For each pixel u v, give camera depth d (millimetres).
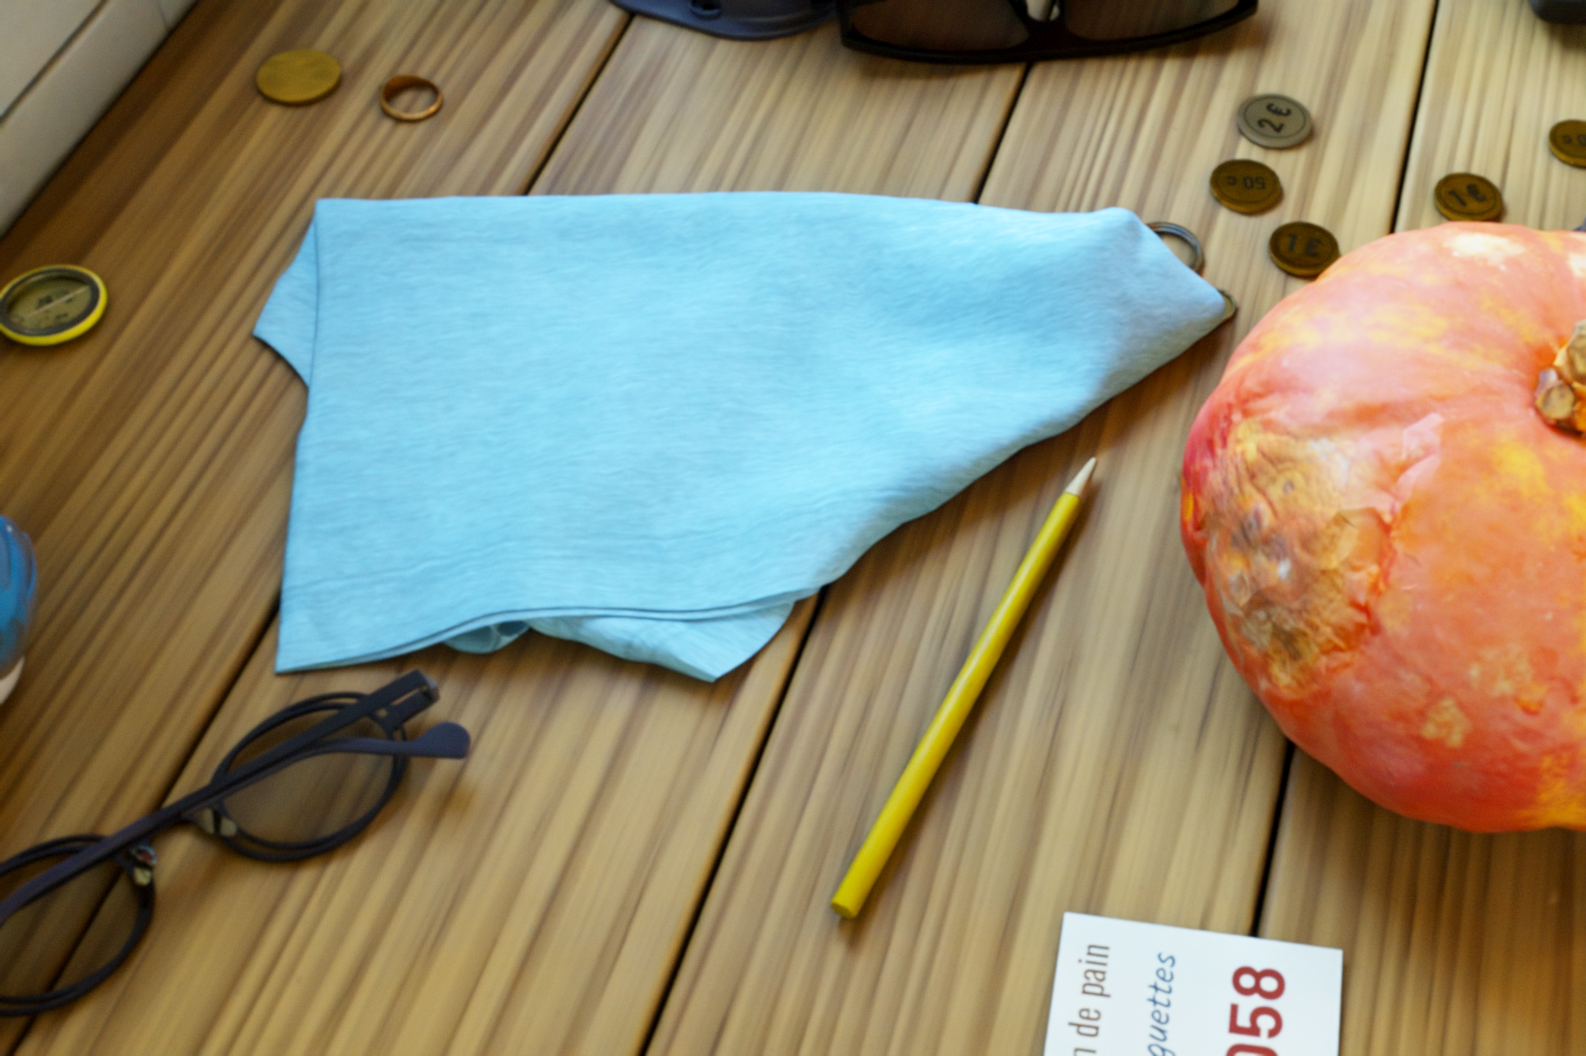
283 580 566
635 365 612
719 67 717
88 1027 486
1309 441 508
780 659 564
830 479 584
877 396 611
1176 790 546
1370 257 555
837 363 624
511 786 534
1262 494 514
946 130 704
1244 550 517
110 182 662
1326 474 501
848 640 569
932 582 583
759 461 595
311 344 622
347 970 499
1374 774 500
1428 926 526
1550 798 491
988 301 628
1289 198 694
